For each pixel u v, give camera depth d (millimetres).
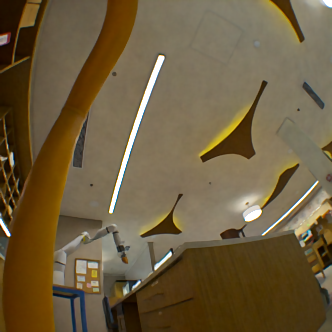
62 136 364
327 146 3873
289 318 465
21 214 207
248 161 3715
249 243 761
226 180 4001
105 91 2248
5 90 1097
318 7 1324
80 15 1467
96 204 3755
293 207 6172
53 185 276
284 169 4231
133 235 4949
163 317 721
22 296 126
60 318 2126
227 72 2337
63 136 366
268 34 1924
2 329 409
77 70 1957
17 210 213
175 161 3335
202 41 1984
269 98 2724
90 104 479
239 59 2208
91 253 3487
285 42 2002
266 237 830
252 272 637
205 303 486
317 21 1583
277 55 2172
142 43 1908
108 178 3317
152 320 827
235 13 1710
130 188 3603
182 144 3102
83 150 2789
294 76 2448
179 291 653
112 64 414
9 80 1055
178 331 575
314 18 1554
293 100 2803
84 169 3067
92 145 2778
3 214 1272
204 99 2595
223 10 1682
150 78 2218
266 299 541
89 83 421
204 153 3330
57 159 316
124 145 2901
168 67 2186
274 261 717
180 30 1855
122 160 3066
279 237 865
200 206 4513
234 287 562
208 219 5082
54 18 1376
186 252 635
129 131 2747
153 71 2159
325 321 410
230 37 1963
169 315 676
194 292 532
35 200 232
